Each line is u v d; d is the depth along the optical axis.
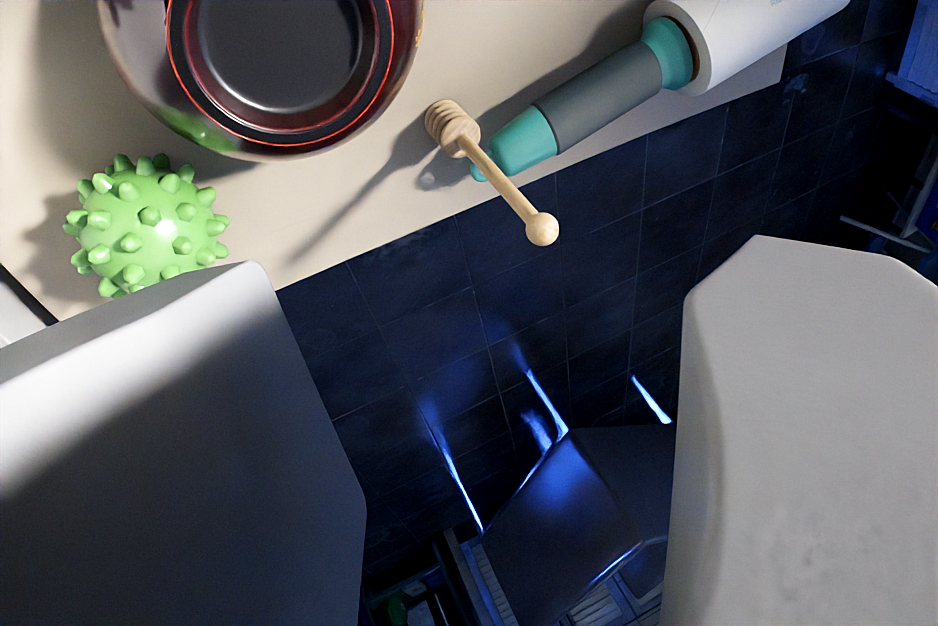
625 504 1.523
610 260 1.702
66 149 0.192
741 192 1.768
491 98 0.261
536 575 1.743
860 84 1.664
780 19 0.236
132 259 0.177
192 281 0.066
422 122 0.254
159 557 0.053
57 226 0.209
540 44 0.253
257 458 0.068
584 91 0.241
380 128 0.247
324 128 0.158
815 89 1.580
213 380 0.061
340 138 0.183
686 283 2.000
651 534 1.475
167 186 0.182
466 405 1.902
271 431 0.073
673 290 1.992
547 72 0.265
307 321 1.331
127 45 0.137
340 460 0.097
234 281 0.069
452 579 2.571
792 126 1.653
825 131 1.751
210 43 0.135
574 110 0.241
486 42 0.241
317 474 0.086
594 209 1.512
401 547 2.481
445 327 1.573
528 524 1.805
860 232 2.419
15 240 0.203
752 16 0.231
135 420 0.051
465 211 1.316
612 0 0.252
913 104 1.898
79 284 0.230
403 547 2.491
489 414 2.013
